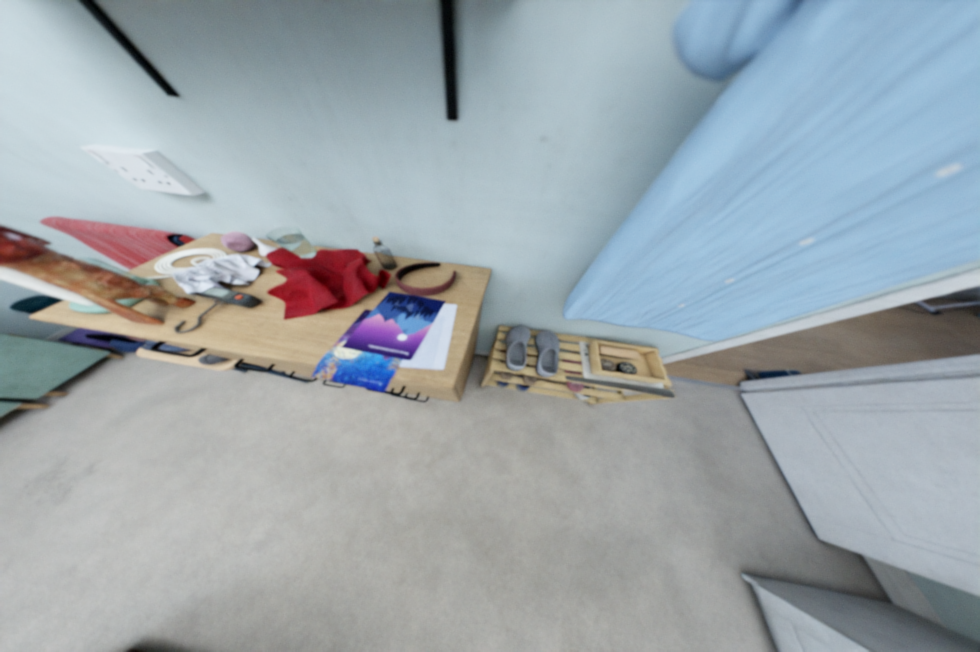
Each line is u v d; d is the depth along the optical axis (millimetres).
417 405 1139
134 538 786
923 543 681
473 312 448
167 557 761
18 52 297
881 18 121
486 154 321
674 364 1378
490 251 508
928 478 701
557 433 1081
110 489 870
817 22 127
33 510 821
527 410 1148
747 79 155
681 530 867
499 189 367
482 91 260
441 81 257
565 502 908
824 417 940
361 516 852
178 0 232
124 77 305
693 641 696
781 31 138
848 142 180
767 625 723
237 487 892
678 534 859
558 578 770
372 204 438
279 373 1012
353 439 1024
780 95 149
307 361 359
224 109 322
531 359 772
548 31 213
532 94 255
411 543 810
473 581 757
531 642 681
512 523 858
